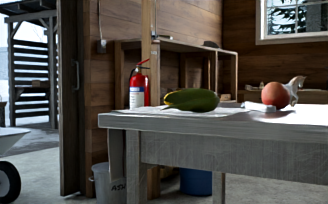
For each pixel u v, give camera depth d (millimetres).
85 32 3006
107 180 2760
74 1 3057
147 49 2944
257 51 5073
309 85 4724
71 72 3049
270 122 713
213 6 5009
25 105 8880
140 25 3574
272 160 771
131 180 952
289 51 4854
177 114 885
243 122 739
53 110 7762
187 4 4379
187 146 874
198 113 923
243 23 5155
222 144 827
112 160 994
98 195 2820
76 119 3111
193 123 796
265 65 5024
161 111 995
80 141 3095
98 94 3084
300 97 4353
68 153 3044
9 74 8445
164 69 3973
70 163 3066
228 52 4319
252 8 5078
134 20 3486
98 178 2789
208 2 4870
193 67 4549
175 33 4154
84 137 3070
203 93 922
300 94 4351
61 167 3012
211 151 842
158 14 3840
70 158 3065
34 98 9098
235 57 4542
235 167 814
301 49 4776
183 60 4214
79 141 3101
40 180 3639
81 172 3107
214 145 838
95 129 3064
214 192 1427
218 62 5202
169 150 900
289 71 4867
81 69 3050
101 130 3128
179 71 4255
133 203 953
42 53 9270
